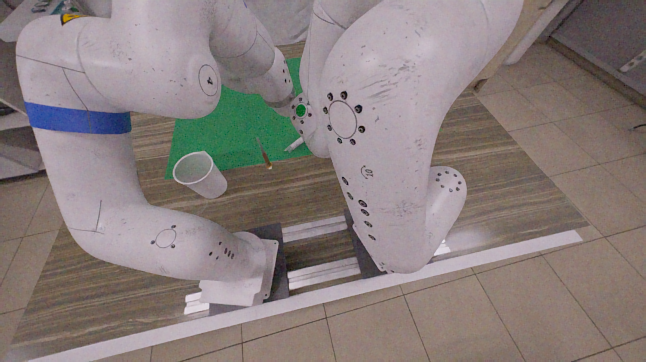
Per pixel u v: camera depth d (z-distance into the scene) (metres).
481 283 1.141
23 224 1.348
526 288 1.127
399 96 0.092
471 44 0.102
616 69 1.865
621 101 1.824
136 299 0.484
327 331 1.044
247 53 0.263
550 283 1.138
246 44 0.251
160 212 0.251
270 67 0.322
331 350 1.007
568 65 2.089
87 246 0.230
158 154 0.692
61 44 0.161
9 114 1.194
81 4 0.752
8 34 0.833
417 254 0.187
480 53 0.111
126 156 0.254
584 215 1.325
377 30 0.091
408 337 1.028
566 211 0.574
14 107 1.072
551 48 2.240
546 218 0.565
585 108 1.791
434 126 0.104
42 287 0.499
